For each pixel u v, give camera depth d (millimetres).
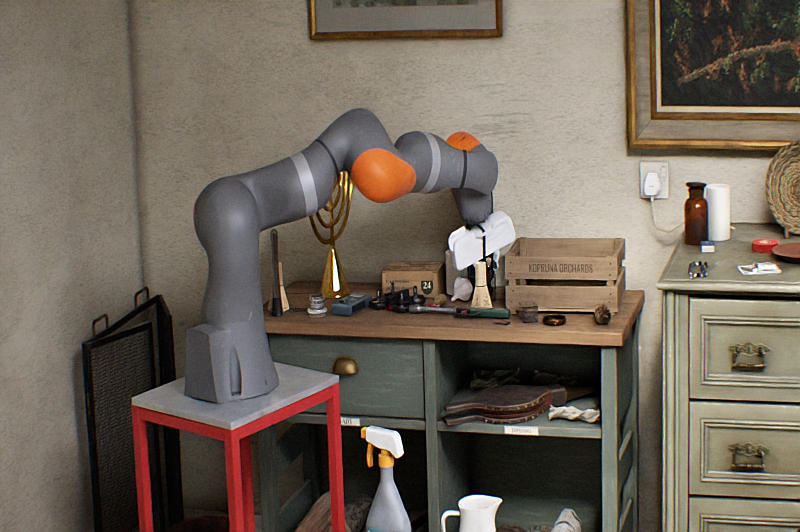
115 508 5075
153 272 5405
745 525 4231
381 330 4706
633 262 4924
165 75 5277
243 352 4343
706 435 4218
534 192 4980
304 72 5135
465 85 4989
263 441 4894
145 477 4425
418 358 4718
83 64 4979
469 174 4642
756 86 4709
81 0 4956
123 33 5240
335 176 4445
